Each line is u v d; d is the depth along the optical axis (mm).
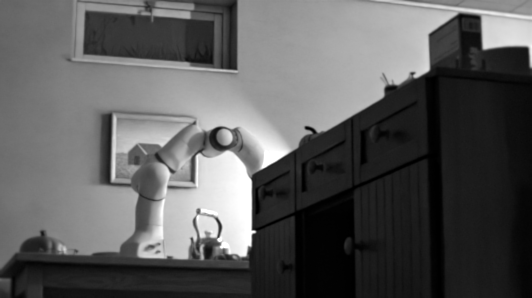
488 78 2222
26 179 5153
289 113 5599
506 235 2176
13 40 5257
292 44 5676
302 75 5659
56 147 5223
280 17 5685
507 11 6053
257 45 5619
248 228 5424
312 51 5701
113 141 5283
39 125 5219
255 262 3178
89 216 5208
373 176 2426
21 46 5263
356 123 2533
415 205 2217
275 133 5557
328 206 2755
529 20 6130
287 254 2922
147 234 4509
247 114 5533
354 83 5735
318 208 2820
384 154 2377
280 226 2988
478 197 2173
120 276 4416
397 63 5830
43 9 5329
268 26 5656
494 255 2160
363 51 5785
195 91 5477
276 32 5662
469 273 2137
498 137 2212
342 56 5745
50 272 4337
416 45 5884
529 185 2213
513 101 2239
